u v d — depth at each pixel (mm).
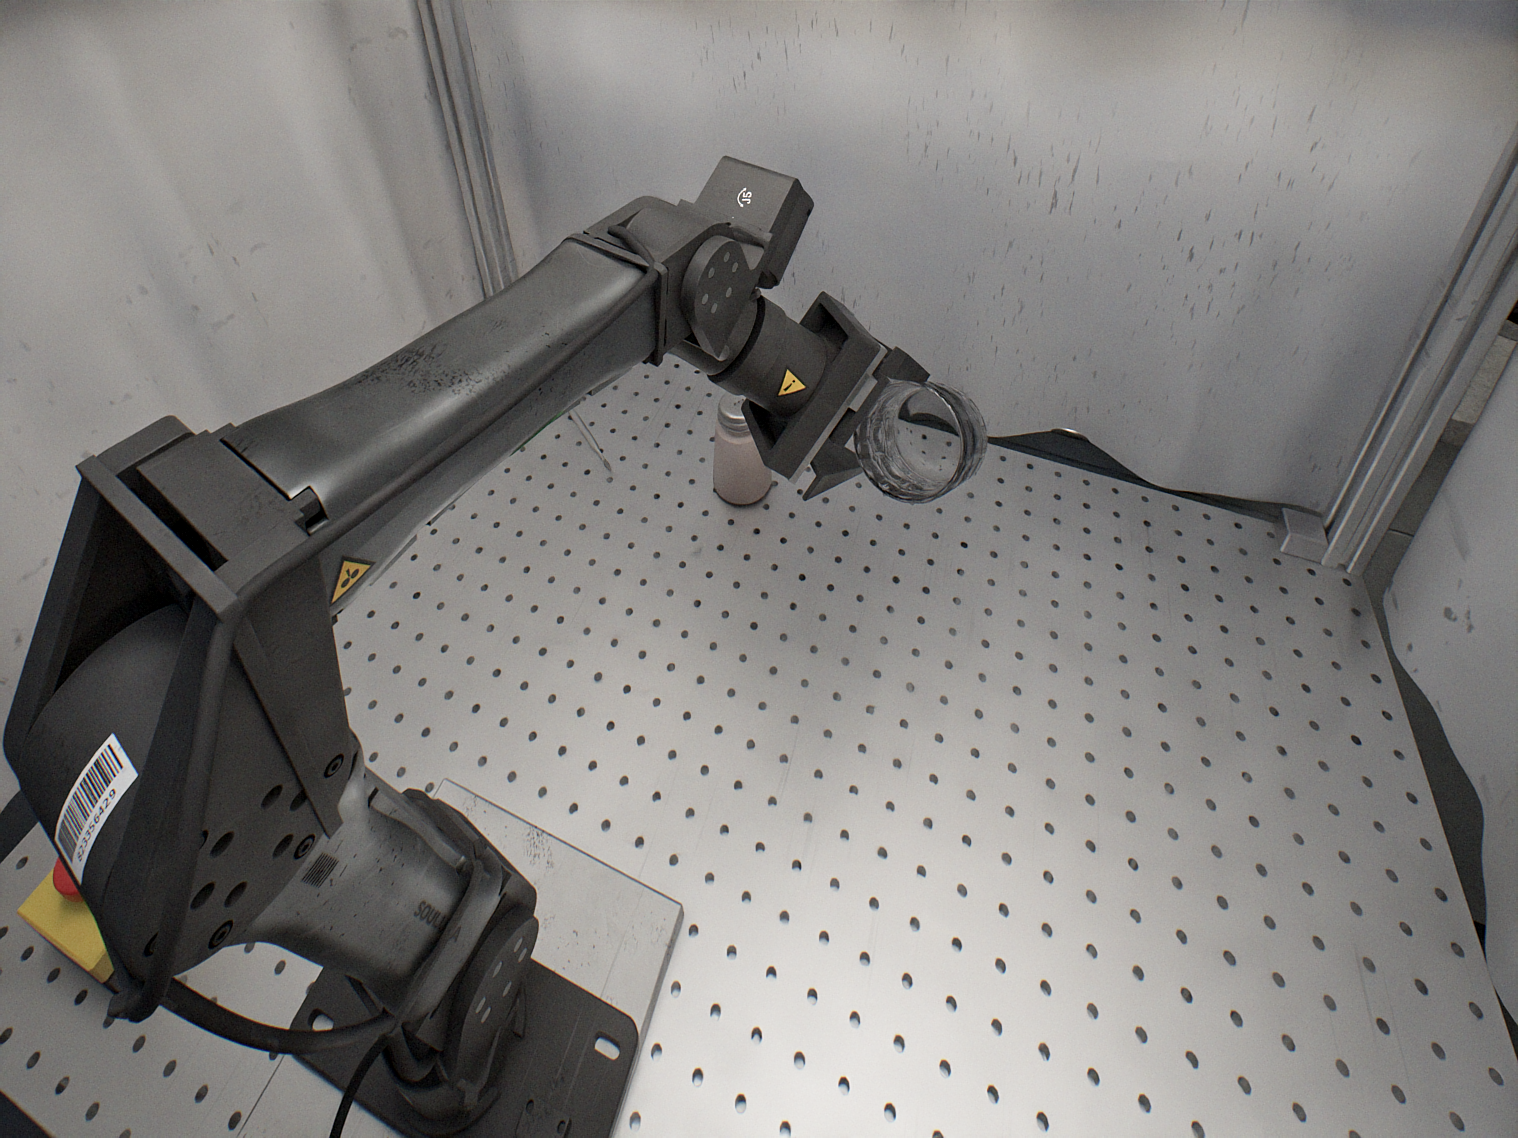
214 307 614
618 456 781
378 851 297
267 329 682
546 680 605
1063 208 675
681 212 414
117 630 260
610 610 650
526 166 899
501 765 557
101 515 237
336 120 706
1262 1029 439
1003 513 717
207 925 218
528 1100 402
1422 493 724
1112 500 726
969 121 651
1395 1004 447
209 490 236
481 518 726
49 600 239
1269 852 506
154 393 579
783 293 844
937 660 610
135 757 219
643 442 795
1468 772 538
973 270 710
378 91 772
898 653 616
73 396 533
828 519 717
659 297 364
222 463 246
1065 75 620
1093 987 455
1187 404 687
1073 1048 435
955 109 655
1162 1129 410
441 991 347
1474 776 532
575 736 572
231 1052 441
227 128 623
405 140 814
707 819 528
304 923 272
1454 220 559
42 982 467
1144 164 623
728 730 573
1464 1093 418
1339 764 546
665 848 515
